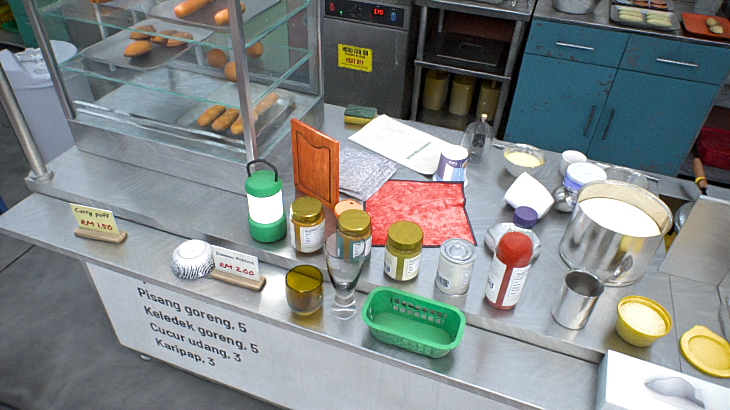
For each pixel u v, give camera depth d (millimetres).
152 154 1364
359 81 2949
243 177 1293
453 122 3055
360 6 2686
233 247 1211
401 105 2953
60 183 1346
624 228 1126
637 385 911
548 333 1026
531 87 2661
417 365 999
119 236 1233
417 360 1008
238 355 1570
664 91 2448
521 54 3141
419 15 2819
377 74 2883
